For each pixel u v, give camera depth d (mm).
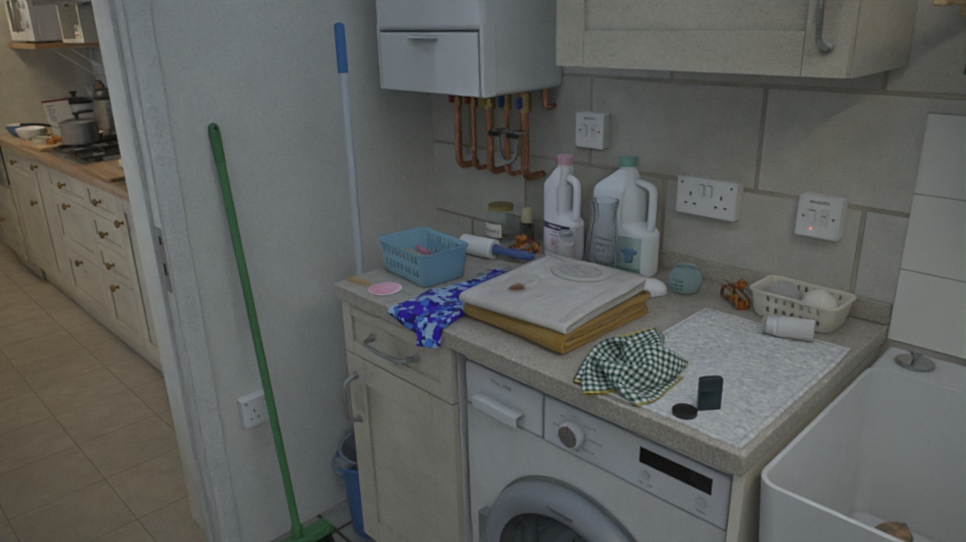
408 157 2244
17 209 4298
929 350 1398
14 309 4047
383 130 2153
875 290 1442
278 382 2093
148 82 1641
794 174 1500
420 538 1809
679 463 1168
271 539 2203
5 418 2929
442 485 1657
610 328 1442
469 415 1554
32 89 4225
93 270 3415
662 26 1311
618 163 1811
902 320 1414
